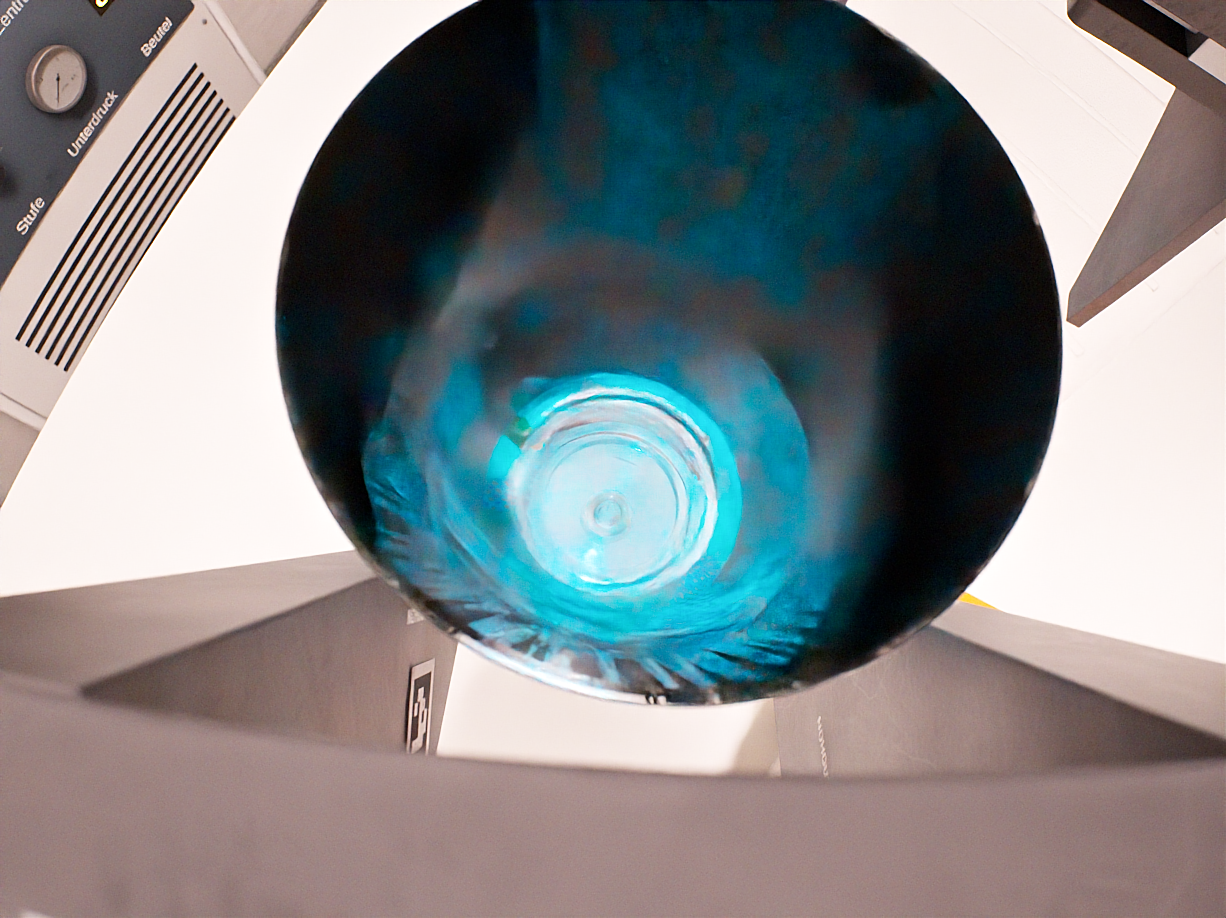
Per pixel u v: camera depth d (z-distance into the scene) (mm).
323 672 58
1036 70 409
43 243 724
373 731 73
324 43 574
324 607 58
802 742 97
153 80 777
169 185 856
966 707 54
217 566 442
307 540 439
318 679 57
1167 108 182
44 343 765
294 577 67
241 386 479
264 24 1552
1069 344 354
